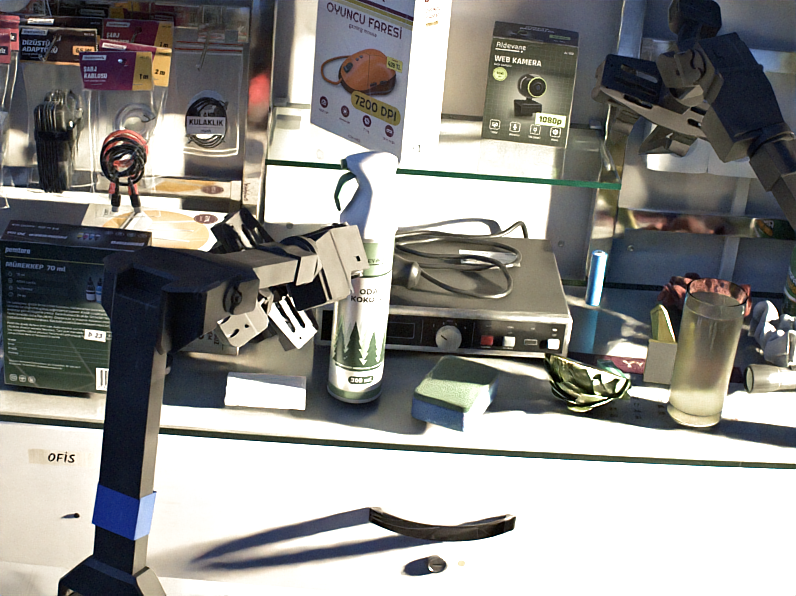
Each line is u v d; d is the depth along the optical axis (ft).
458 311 5.814
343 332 5.433
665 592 5.605
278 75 6.299
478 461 5.364
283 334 5.331
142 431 4.121
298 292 4.851
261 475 5.391
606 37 6.226
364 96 5.882
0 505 5.456
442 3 5.676
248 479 5.398
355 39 5.842
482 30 6.218
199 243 6.119
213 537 5.502
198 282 4.051
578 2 6.167
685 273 6.502
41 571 5.209
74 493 5.430
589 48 6.246
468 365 5.618
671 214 6.466
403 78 5.710
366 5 5.755
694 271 6.655
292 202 6.529
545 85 6.006
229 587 5.225
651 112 5.005
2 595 5.072
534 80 6.004
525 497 5.426
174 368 5.725
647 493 5.421
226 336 5.050
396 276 5.912
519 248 6.342
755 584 5.595
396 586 5.589
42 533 5.504
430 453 5.362
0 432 5.328
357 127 5.952
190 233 6.193
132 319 4.058
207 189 6.427
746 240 6.594
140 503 4.179
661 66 4.877
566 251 6.618
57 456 5.365
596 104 6.344
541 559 5.539
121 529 4.208
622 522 5.472
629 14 6.083
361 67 5.855
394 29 5.682
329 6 5.899
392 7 5.661
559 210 6.540
